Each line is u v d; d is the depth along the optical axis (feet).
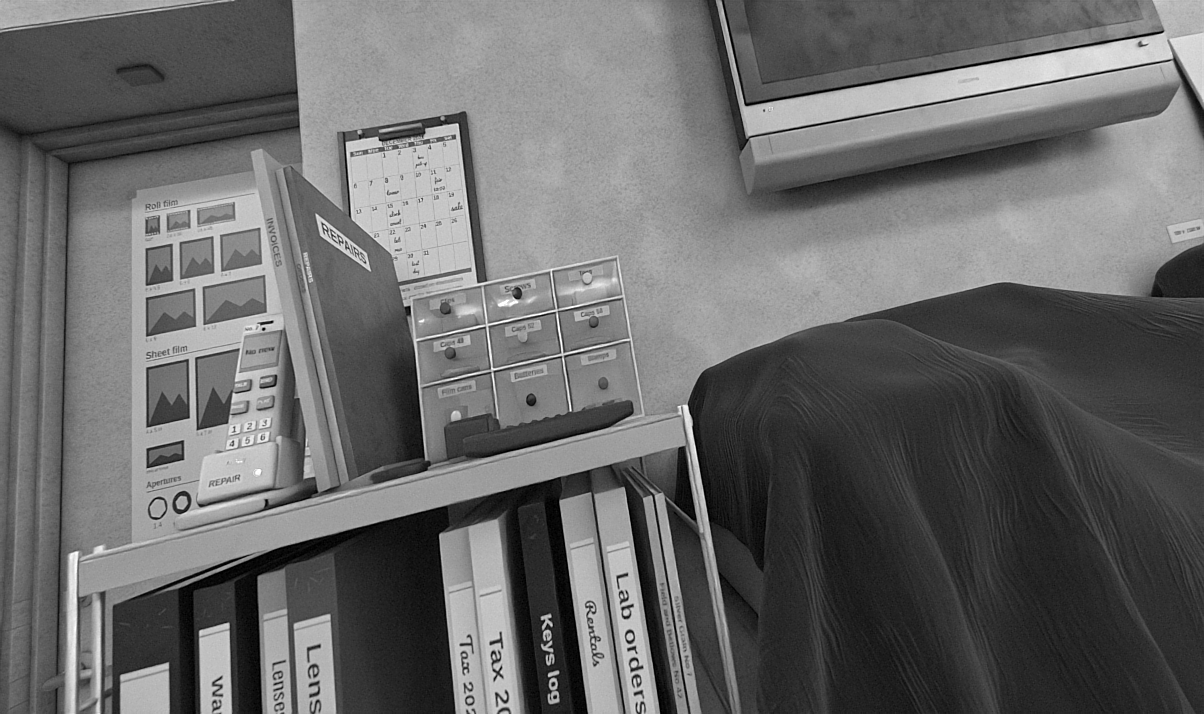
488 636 0.958
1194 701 0.881
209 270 2.964
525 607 1.161
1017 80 2.217
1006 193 2.473
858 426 1.026
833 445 1.005
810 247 2.346
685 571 2.052
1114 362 1.515
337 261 1.491
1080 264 2.434
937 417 1.044
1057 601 0.929
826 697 0.902
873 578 0.934
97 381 2.814
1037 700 0.899
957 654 0.834
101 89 2.657
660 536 1.045
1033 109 2.202
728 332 2.244
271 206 1.292
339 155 2.231
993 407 1.067
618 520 1.013
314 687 0.922
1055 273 2.415
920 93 2.168
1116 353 1.536
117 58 2.505
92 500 2.707
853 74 2.145
